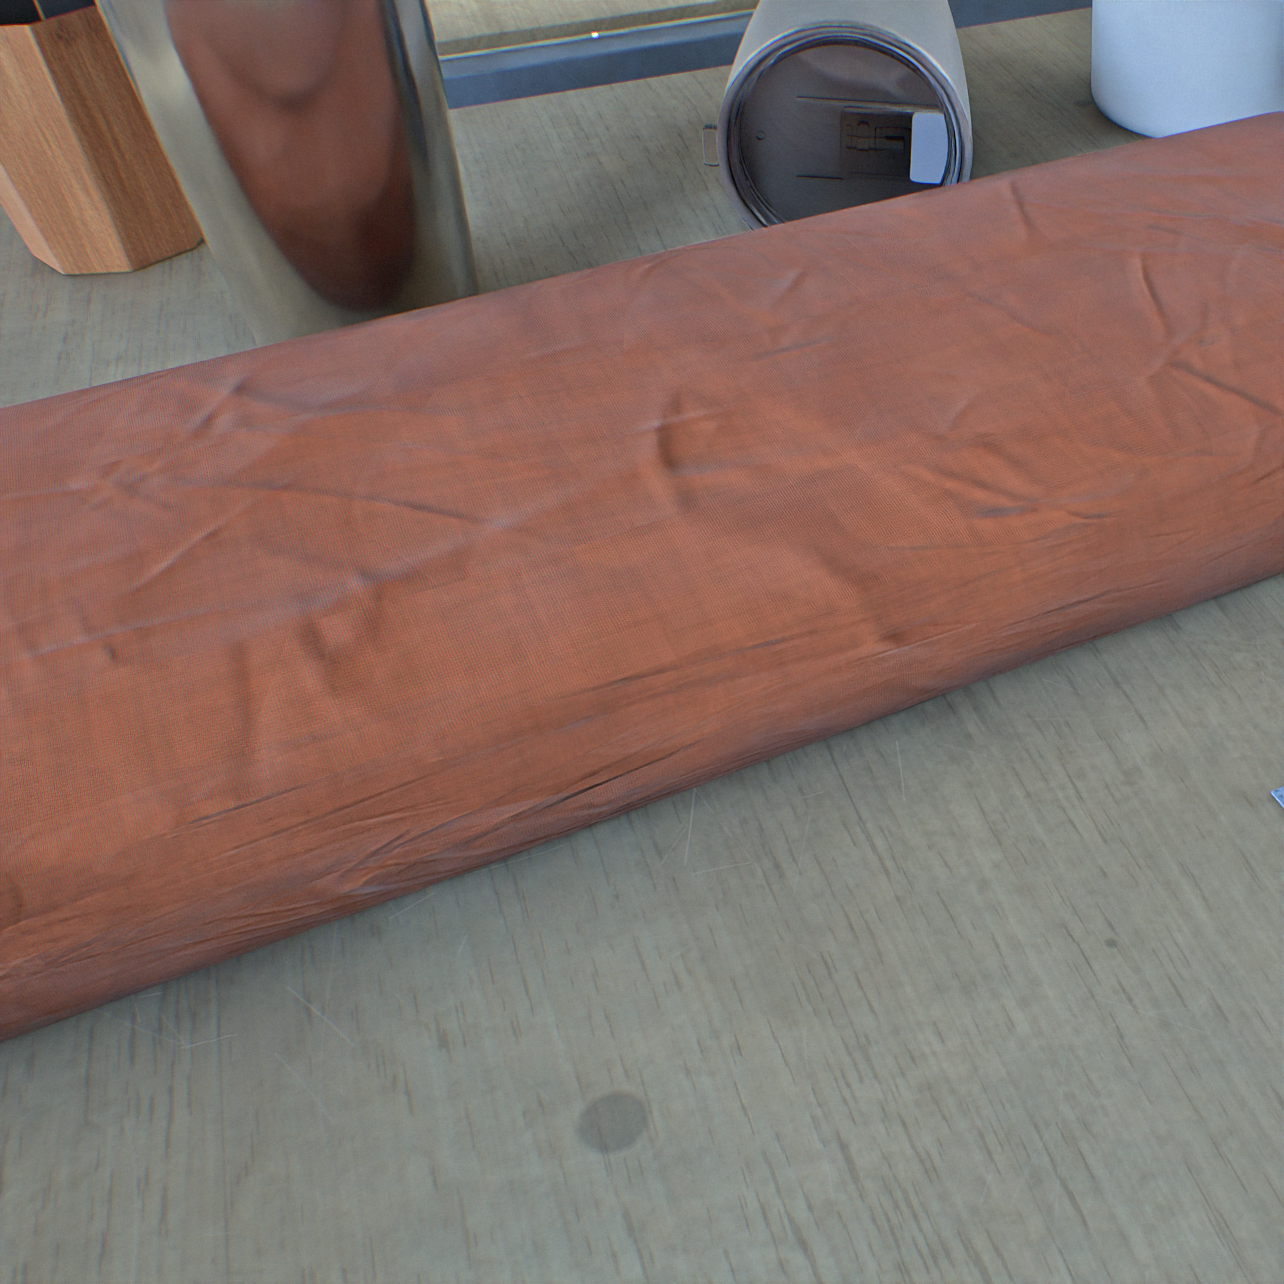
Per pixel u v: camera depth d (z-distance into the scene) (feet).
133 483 1.232
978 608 1.199
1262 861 1.160
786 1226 0.949
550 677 1.098
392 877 1.071
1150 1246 0.936
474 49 2.859
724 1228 0.949
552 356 1.390
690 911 1.134
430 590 1.149
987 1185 0.967
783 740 1.176
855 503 1.229
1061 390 1.332
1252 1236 0.939
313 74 1.432
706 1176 0.975
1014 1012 1.063
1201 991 1.073
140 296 1.843
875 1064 1.034
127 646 1.103
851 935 1.115
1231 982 1.078
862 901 1.138
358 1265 0.936
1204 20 1.985
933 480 1.250
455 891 1.152
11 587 1.145
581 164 2.096
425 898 1.147
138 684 1.077
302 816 1.030
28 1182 0.981
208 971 1.101
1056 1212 0.953
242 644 1.106
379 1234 0.950
